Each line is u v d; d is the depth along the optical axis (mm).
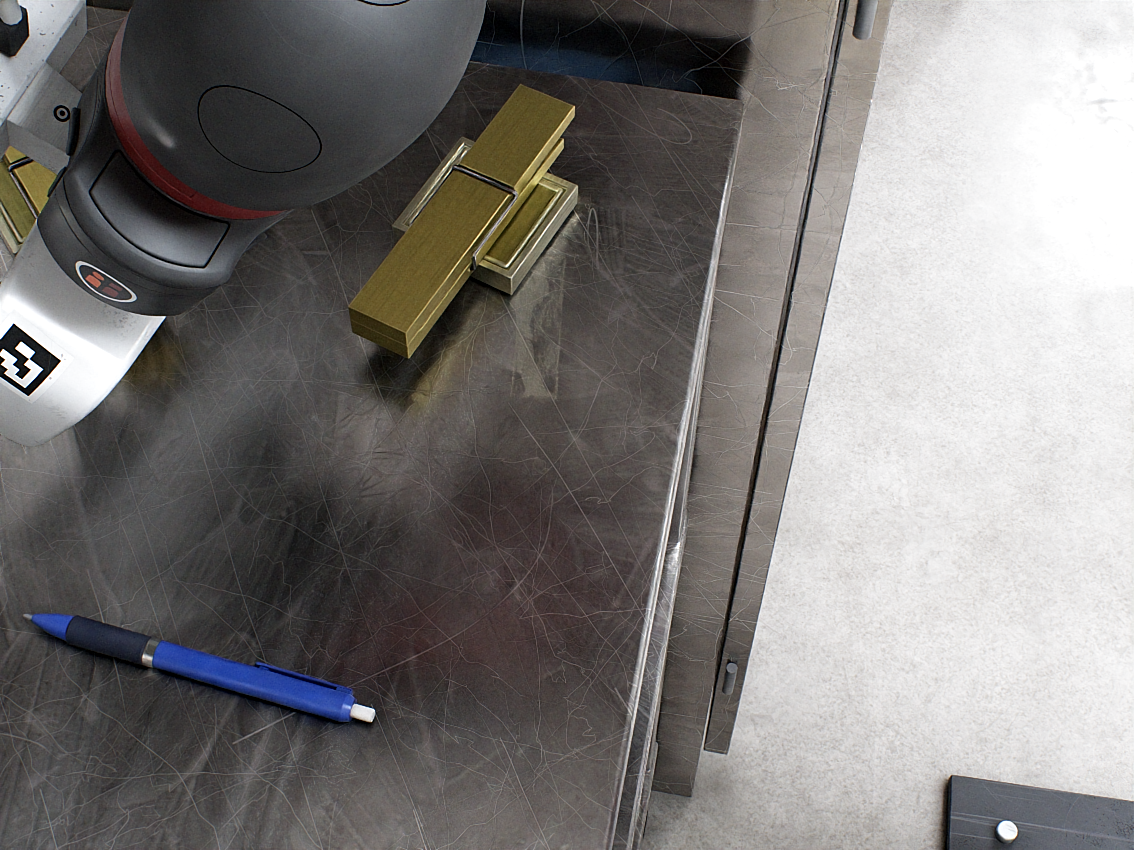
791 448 1114
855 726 1653
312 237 788
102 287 598
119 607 686
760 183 914
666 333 761
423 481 719
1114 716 1662
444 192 760
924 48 2138
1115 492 1797
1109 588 1736
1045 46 2142
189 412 736
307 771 650
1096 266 1957
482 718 662
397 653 676
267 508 711
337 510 711
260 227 592
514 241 771
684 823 1600
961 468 1811
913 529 1771
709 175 810
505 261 765
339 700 653
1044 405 1854
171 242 575
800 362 1037
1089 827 1587
